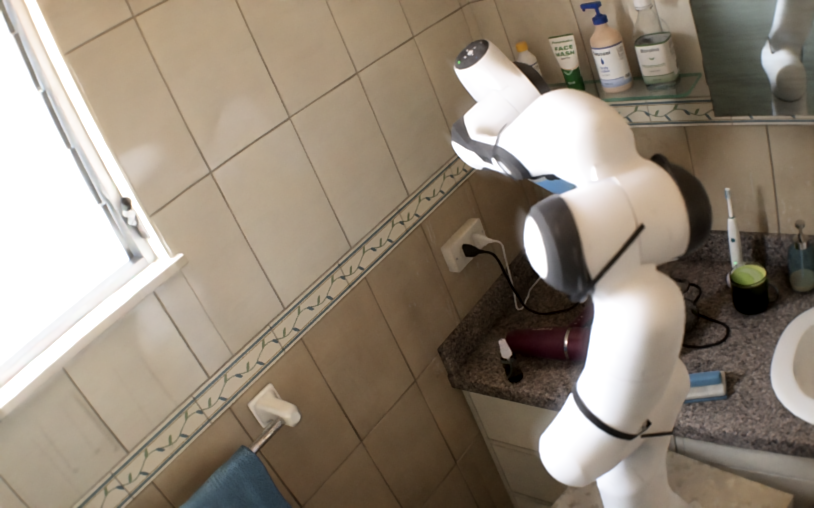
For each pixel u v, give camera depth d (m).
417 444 1.588
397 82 1.476
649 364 0.723
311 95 1.305
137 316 1.064
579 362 1.512
